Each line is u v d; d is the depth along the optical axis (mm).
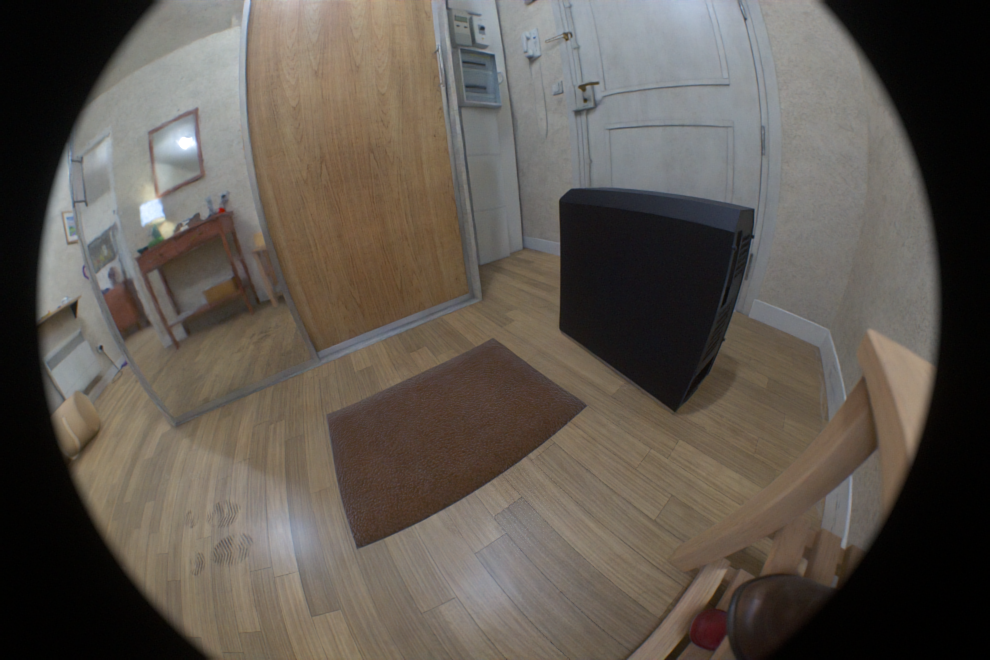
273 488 395
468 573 284
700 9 358
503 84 1335
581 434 526
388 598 231
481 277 1479
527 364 760
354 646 133
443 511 397
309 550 285
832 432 68
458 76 1097
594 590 227
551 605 218
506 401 639
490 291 1290
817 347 492
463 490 429
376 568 281
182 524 195
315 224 737
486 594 248
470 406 635
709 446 401
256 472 423
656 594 185
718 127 624
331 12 423
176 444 410
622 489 386
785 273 594
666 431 475
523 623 196
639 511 335
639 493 367
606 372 693
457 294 1176
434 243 1028
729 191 703
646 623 146
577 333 795
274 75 443
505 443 524
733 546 130
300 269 753
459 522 375
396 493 422
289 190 644
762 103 418
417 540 340
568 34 896
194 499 278
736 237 312
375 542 329
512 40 1179
